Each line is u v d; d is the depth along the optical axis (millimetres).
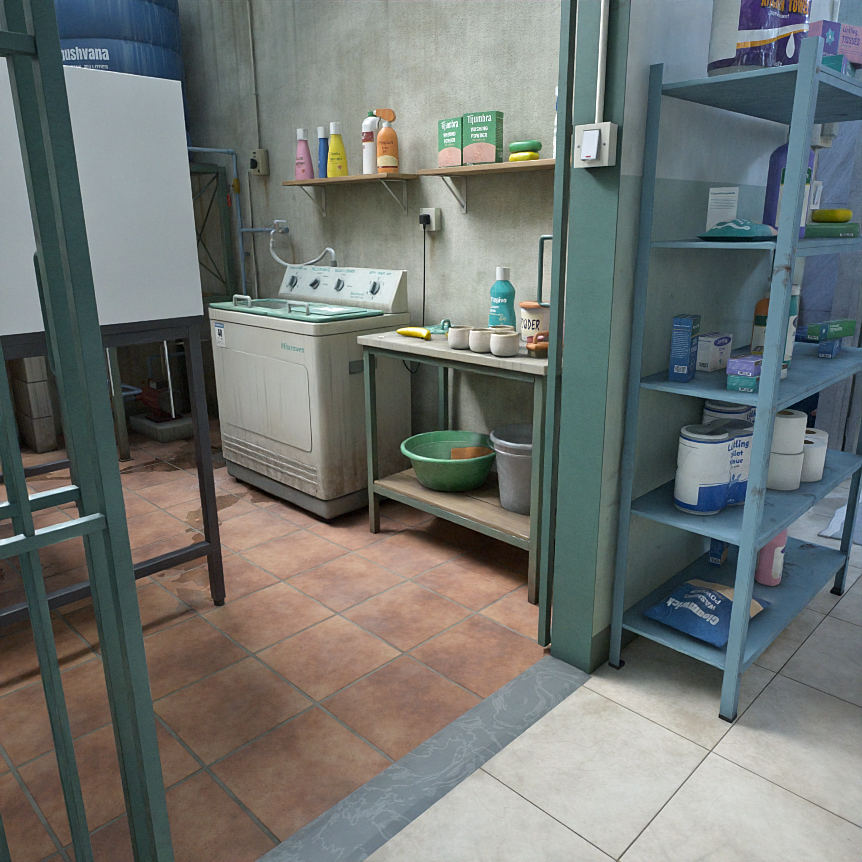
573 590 1839
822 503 2974
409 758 1573
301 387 2686
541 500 2117
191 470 3456
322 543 2650
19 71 834
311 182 2990
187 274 1924
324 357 2595
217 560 2182
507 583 2342
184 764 1568
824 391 3211
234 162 3590
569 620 1869
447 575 2399
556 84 2277
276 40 3228
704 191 1807
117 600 952
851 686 1806
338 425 2703
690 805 1444
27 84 843
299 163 3106
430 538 2681
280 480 2940
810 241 1473
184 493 3160
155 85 1772
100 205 1734
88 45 3230
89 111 1677
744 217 2008
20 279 1641
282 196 3439
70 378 940
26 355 1695
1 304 1623
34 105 852
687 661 1916
